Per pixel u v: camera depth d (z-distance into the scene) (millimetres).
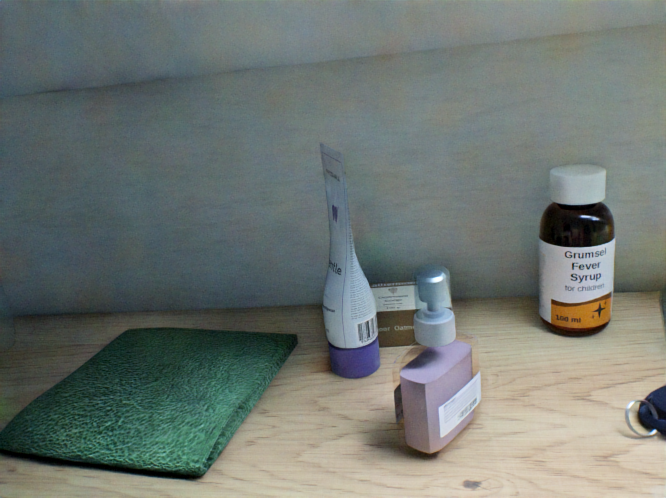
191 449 359
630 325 456
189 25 442
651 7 422
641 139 467
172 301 580
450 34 450
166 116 518
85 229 567
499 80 468
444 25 441
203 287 570
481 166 492
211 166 527
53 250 580
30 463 382
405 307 459
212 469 357
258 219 538
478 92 473
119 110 522
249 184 528
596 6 421
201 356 465
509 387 400
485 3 419
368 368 430
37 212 569
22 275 595
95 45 464
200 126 516
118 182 546
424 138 491
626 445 336
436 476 330
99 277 583
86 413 402
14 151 550
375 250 531
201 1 418
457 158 493
